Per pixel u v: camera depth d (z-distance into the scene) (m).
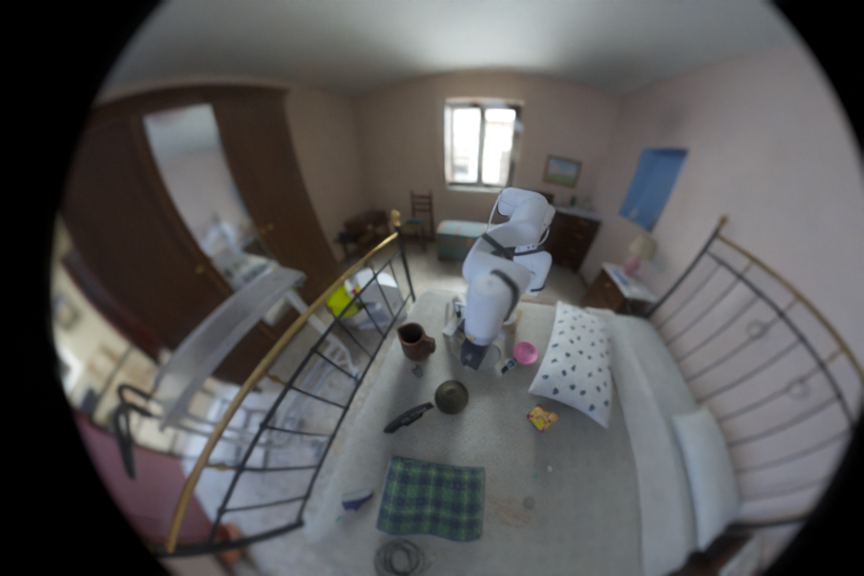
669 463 0.208
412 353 0.571
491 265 0.294
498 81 1.163
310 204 1.065
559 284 1.968
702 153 0.366
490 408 0.515
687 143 0.445
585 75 0.799
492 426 0.463
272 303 0.459
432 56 0.834
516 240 0.371
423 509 0.232
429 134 1.698
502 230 0.346
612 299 1.035
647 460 0.256
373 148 1.866
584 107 1.136
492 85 1.206
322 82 0.814
